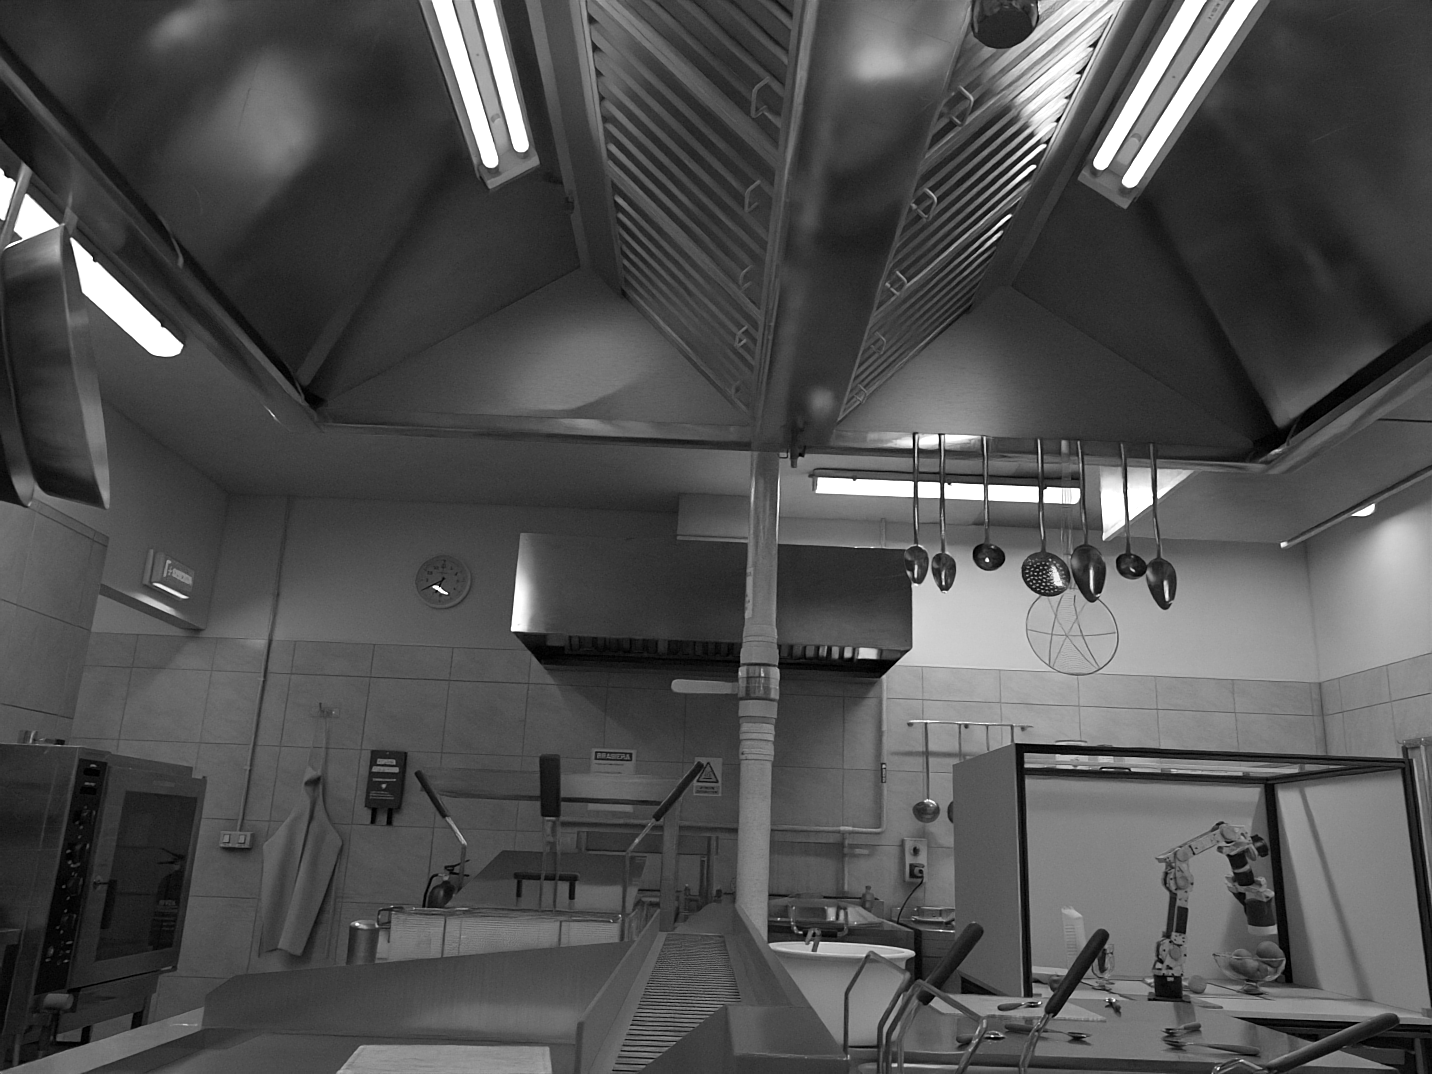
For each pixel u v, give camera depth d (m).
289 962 5.321
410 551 5.892
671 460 5.179
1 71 1.423
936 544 5.963
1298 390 2.426
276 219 2.022
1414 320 2.067
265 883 5.341
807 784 5.599
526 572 4.778
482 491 5.751
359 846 5.472
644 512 5.977
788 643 4.735
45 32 1.474
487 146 2.107
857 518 5.958
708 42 1.558
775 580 2.624
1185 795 4.576
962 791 4.393
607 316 2.732
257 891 5.406
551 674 5.722
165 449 5.255
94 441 1.975
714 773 5.602
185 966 5.307
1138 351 2.668
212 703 5.646
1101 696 5.751
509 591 5.844
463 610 5.812
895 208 1.632
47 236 1.674
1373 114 1.778
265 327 2.277
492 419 2.592
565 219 2.545
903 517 5.908
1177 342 2.549
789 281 1.853
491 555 5.895
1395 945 3.712
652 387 2.683
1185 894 3.634
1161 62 1.899
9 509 4.101
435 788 2.609
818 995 1.760
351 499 5.963
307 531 5.910
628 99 1.927
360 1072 1.422
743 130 1.654
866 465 5.143
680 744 5.639
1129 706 5.740
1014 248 2.555
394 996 1.721
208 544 5.744
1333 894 4.096
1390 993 3.729
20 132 1.534
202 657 5.709
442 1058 1.538
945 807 5.582
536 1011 1.719
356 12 1.724
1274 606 5.909
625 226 2.364
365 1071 1.427
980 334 2.740
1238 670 5.811
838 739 5.663
